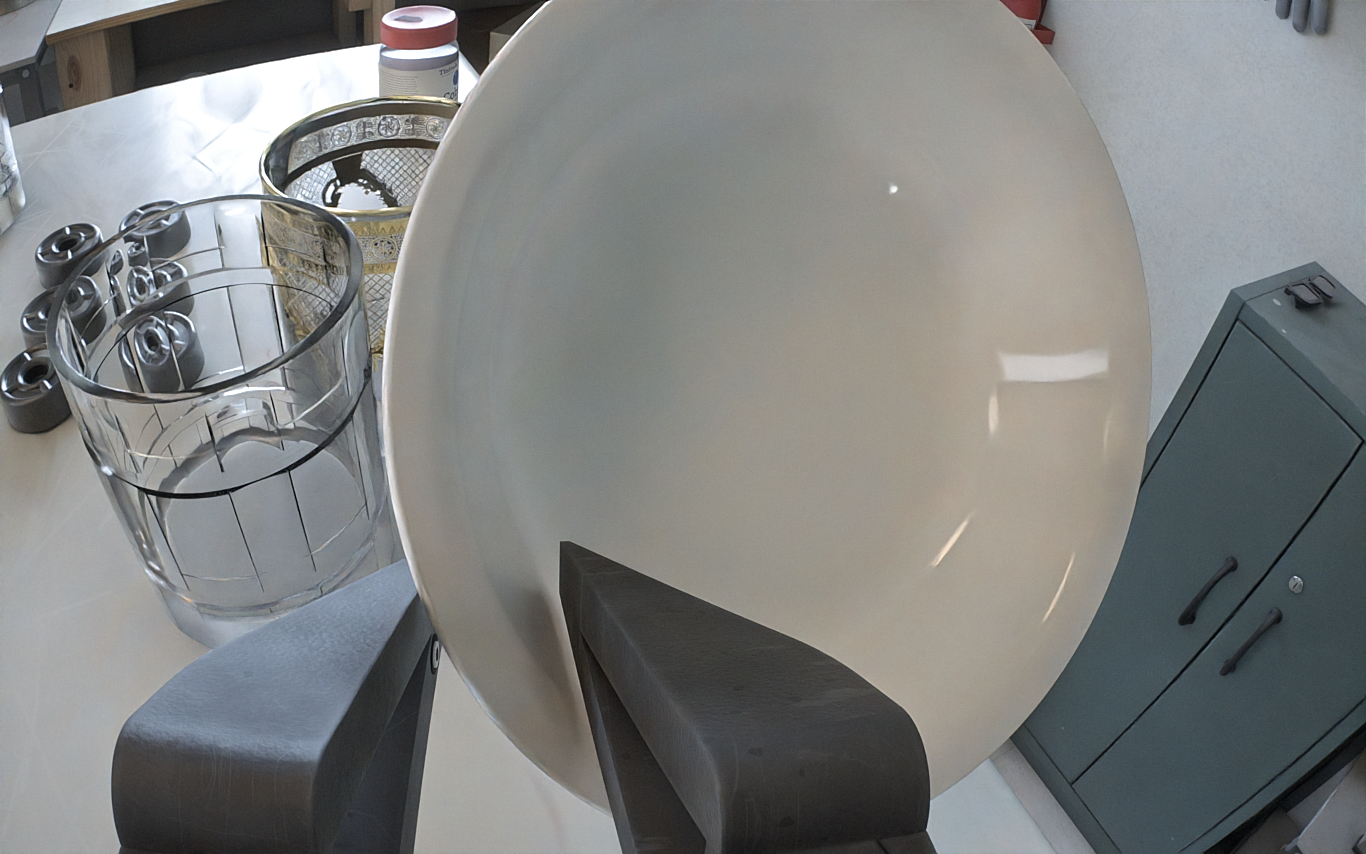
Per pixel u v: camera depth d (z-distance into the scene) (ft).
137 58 4.898
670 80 0.490
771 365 0.583
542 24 0.366
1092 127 0.545
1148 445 3.430
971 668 0.568
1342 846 2.421
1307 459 2.715
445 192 0.355
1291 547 2.836
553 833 0.684
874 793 0.233
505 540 0.439
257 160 1.410
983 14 0.496
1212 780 3.317
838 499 0.617
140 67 4.952
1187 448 3.243
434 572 0.364
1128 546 3.633
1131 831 3.824
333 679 0.264
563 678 0.423
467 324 0.395
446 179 0.354
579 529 0.523
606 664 0.361
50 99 4.709
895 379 0.634
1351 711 2.634
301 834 0.202
